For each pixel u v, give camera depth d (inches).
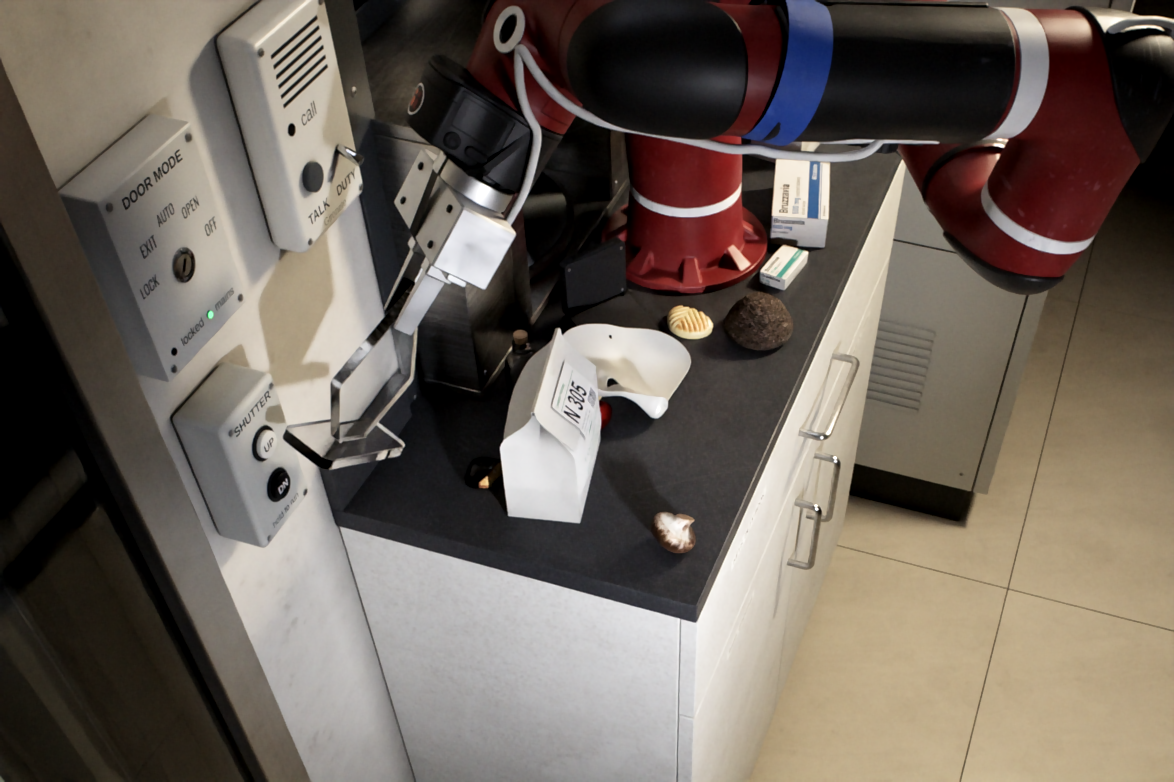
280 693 50.32
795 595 77.11
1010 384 88.49
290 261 42.66
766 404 54.44
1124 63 35.46
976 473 104.38
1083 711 89.55
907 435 95.09
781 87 31.59
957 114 34.18
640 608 48.70
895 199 70.53
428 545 49.74
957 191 43.01
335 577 52.09
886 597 95.74
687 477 51.54
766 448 52.73
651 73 30.64
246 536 42.30
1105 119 36.41
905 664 91.79
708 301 58.83
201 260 36.05
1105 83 35.55
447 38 48.39
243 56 35.80
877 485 100.59
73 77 31.38
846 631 93.58
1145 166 133.20
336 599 52.71
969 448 94.13
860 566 97.64
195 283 36.08
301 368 45.17
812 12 31.47
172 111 35.12
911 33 32.60
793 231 61.05
